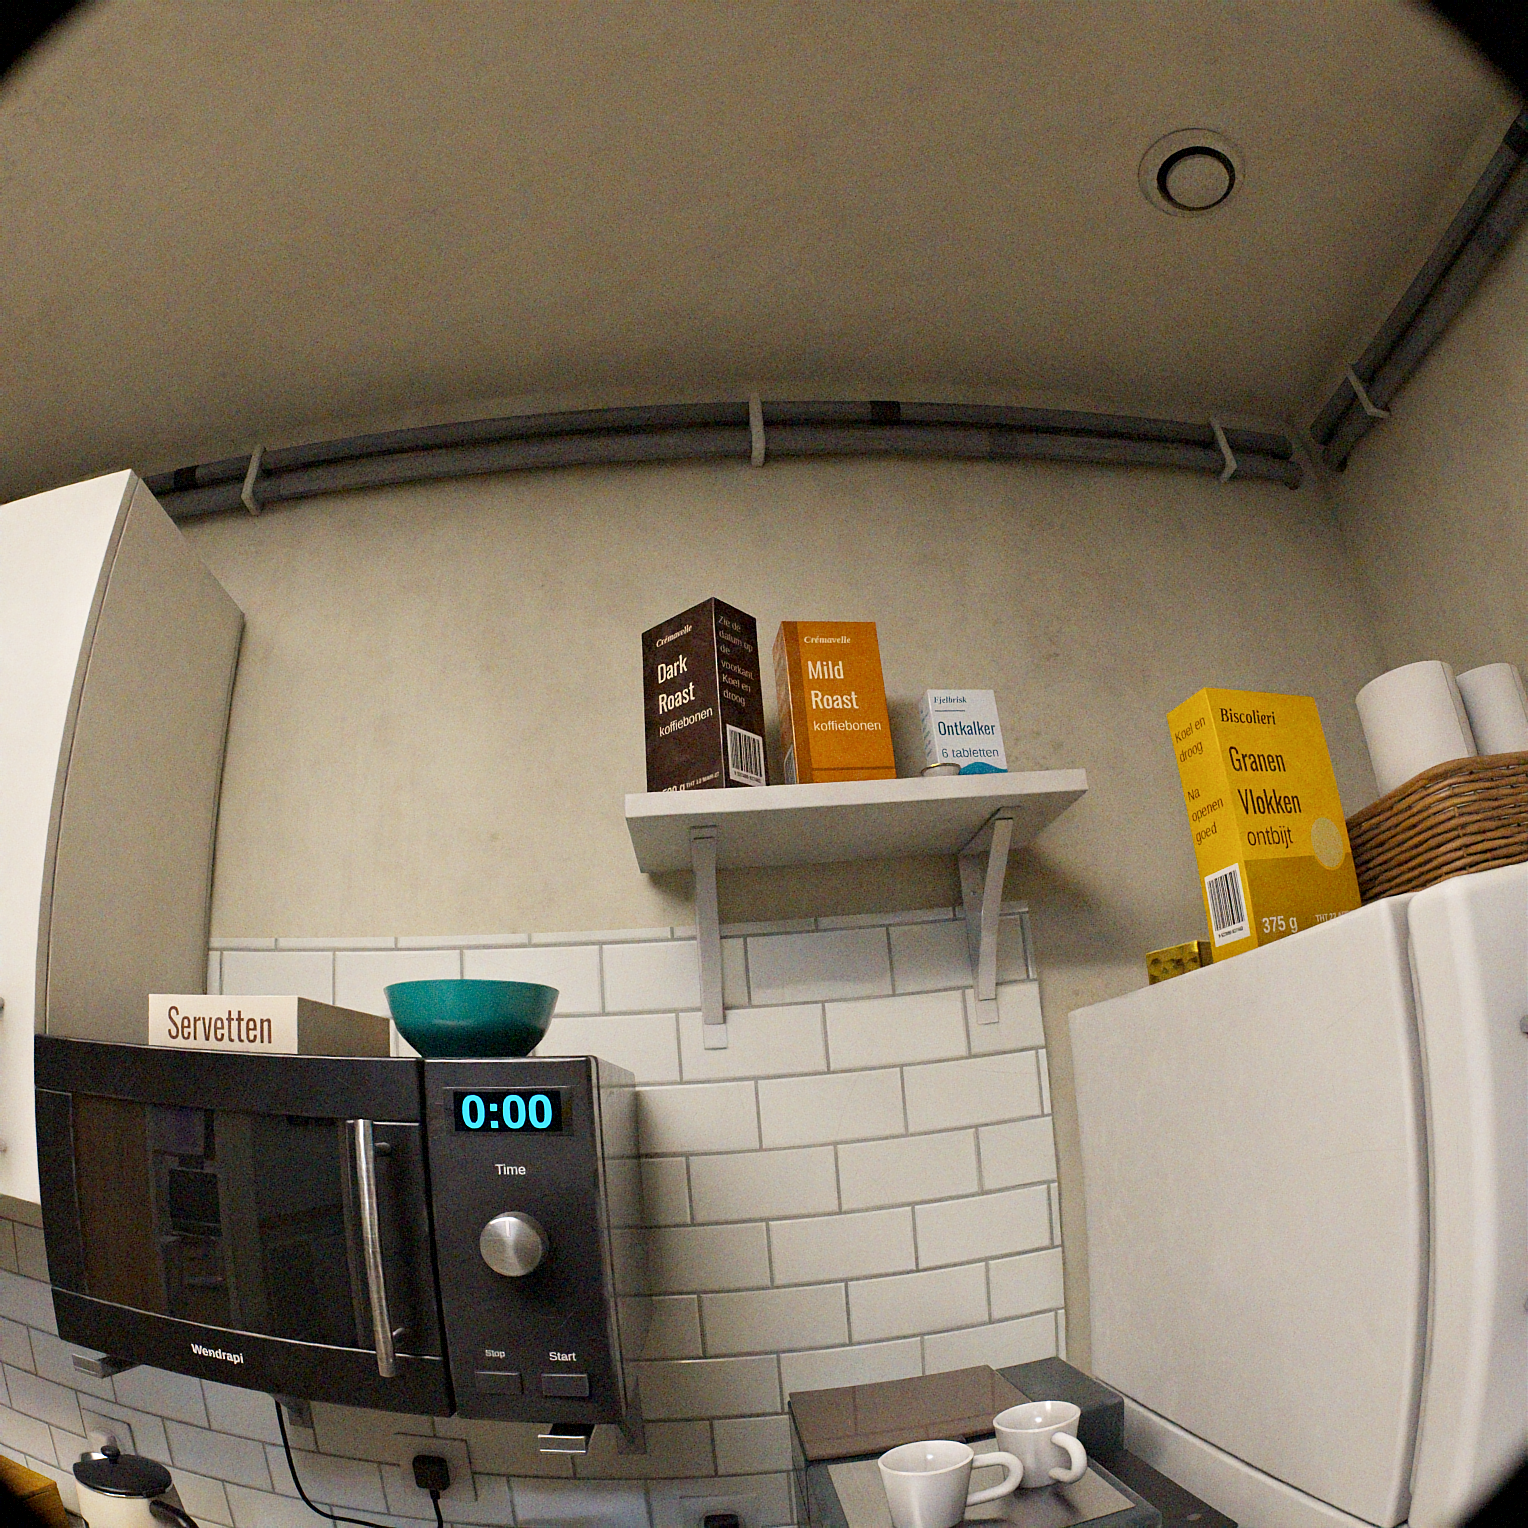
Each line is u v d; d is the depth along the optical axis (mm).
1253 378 1219
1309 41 622
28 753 658
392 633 1086
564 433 1167
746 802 814
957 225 976
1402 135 712
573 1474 763
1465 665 976
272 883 974
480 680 1070
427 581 1112
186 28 542
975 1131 916
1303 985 517
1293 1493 411
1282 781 716
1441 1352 318
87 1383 721
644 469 1181
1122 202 919
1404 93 647
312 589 1103
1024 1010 962
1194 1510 426
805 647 950
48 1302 752
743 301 1094
